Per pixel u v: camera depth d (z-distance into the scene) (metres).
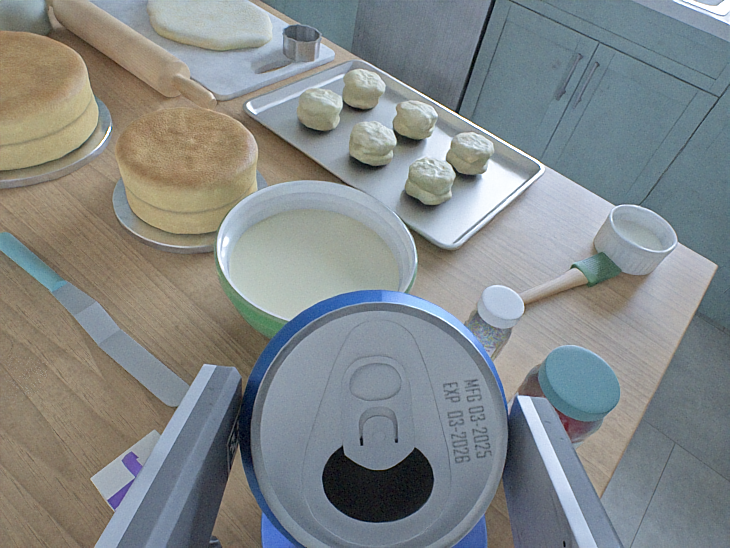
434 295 0.591
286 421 0.110
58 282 0.493
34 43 0.638
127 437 0.431
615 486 1.448
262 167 0.691
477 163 0.731
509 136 2.070
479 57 1.974
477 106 2.096
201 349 0.497
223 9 0.913
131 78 0.778
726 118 1.555
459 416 0.112
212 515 0.105
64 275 0.527
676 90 1.604
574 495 0.093
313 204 0.553
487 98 2.048
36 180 0.599
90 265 0.540
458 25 1.945
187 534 0.088
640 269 0.660
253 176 0.586
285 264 0.500
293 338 0.111
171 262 0.560
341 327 0.114
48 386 0.449
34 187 0.600
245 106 0.747
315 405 0.111
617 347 0.585
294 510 0.107
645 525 1.389
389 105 0.845
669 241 0.667
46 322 0.489
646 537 1.368
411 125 0.758
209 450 0.097
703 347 1.853
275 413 0.110
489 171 0.768
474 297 0.599
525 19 1.791
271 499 0.106
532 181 0.741
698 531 1.402
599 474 0.479
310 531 0.106
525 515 0.107
